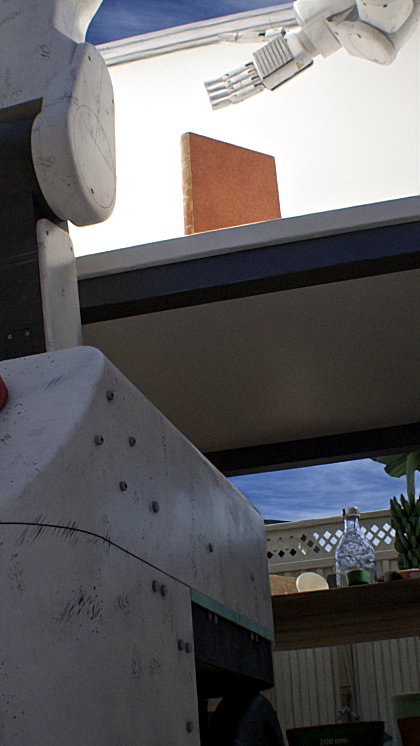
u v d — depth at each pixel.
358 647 5.854
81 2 1.302
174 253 1.147
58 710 0.478
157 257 1.151
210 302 1.165
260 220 1.309
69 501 0.534
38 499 0.523
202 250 1.139
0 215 1.073
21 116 1.144
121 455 0.606
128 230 2.097
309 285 1.138
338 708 5.753
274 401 1.575
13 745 0.461
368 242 1.098
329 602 1.791
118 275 1.168
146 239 2.075
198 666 0.863
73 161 1.042
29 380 0.610
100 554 0.542
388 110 2.052
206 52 2.255
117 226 2.109
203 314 1.283
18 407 0.588
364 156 2.019
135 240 2.081
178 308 1.263
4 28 1.223
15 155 1.063
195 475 0.760
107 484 0.573
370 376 1.502
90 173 1.085
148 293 1.146
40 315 1.039
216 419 1.635
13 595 0.496
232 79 1.465
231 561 0.817
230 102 1.445
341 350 1.408
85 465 0.553
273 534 6.316
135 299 1.149
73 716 0.482
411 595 1.754
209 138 1.327
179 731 0.607
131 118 2.228
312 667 5.879
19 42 1.194
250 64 1.469
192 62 2.253
